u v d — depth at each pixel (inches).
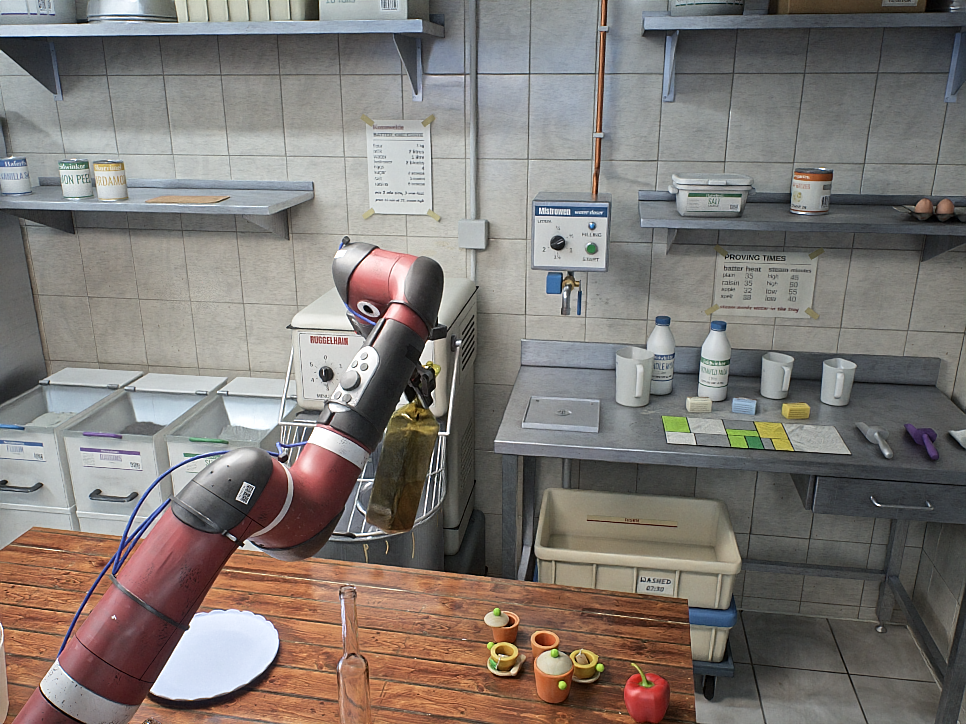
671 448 84.49
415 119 102.27
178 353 118.18
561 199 89.72
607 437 87.14
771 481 110.11
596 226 89.19
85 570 75.28
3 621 68.15
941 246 92.30
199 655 63.75
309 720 57.50
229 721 57.42
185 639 65.57
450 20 97.91
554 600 70.82
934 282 98.72
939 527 104.49
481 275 107.34
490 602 70.56
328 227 108.55
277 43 102.05
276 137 105.79
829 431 88.36
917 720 96.53
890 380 102.42
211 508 37.45
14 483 103.22
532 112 99.79
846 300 101.01
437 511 85.72
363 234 108.11
